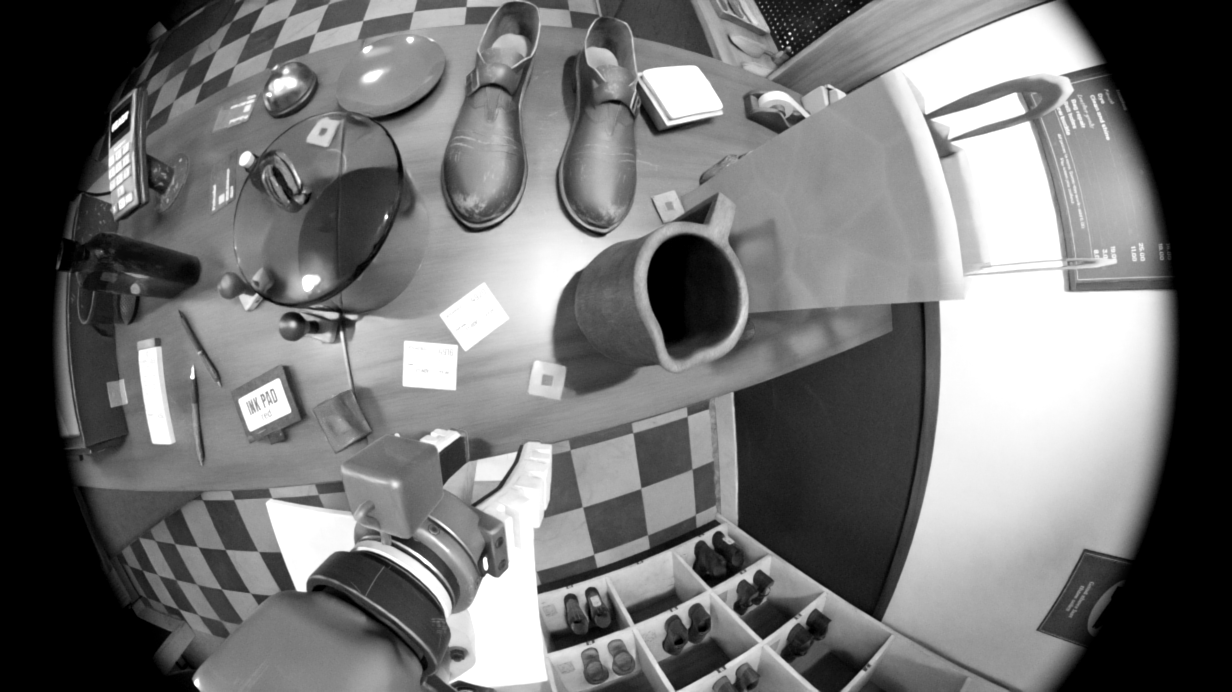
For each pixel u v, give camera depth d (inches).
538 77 13.34
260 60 23.43
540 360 14.00
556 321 14.22
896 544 25.36
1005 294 14.39
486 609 11.45
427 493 3.10
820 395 37.59
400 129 11.11
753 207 12.39
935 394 22.03
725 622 37.10
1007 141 10.30
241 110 6.87
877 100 5.75
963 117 13.32
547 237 13.96
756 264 13.23
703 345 9.50
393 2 33.84
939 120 15.70
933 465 22.17
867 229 7.94
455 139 10.79
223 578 22.39
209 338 7.59
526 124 13.32
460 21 40.27
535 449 6.46
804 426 40.74
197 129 5.44
